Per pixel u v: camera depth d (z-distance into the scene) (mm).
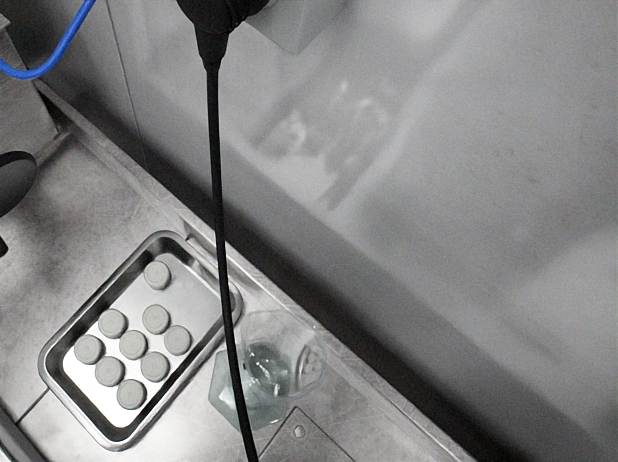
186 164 790
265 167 593
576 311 381
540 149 302
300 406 695
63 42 466
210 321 740
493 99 301
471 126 328
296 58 408
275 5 291
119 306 749
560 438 542
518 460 670
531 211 342
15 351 723
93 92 875
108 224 802
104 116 931
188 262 769
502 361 514
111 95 815
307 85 423
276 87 458
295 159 527
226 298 452
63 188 828
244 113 536
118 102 815
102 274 769
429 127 355
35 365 716
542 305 405
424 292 530
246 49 449
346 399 699
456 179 373
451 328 543
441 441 608
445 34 293
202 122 631
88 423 659
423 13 294
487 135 323
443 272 476
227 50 473
